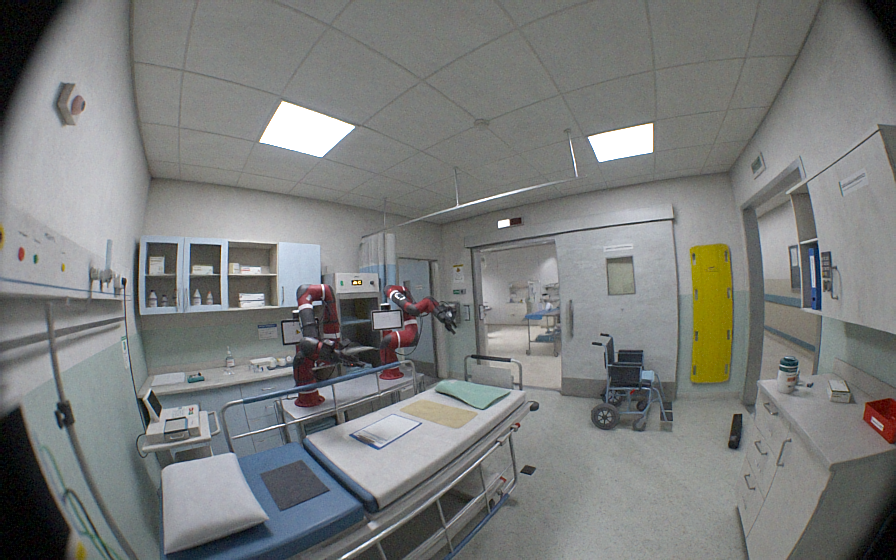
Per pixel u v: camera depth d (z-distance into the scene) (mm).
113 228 730
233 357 2009
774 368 2285
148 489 604
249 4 510
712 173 2207
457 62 1125
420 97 1398
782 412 595
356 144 1847
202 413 1071
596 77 1181
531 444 2263
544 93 1380
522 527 1248
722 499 919
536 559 975
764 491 546
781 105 786
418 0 724
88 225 451
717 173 2179
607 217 2968
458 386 1828
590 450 1992
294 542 468
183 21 410
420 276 4753
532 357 5504
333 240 3051
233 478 565
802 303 747
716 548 611
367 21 793
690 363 2437
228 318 2014
